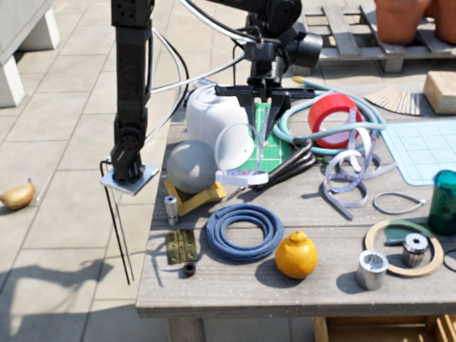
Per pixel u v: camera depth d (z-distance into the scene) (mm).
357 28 3299
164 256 879
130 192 1002
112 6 789
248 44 771
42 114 2794
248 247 868
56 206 2187
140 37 839
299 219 942
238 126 1026
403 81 2972
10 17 2736
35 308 1767
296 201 982
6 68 2740
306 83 1331
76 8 4074
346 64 3164
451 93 1174
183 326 890
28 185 2174
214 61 3250
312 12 3540
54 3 4179
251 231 921
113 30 3696
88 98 2919
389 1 2851
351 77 3028
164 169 1076
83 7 4087
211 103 996
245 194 1002
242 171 851
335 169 1057
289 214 953
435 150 1095
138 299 808
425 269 828
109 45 3491
